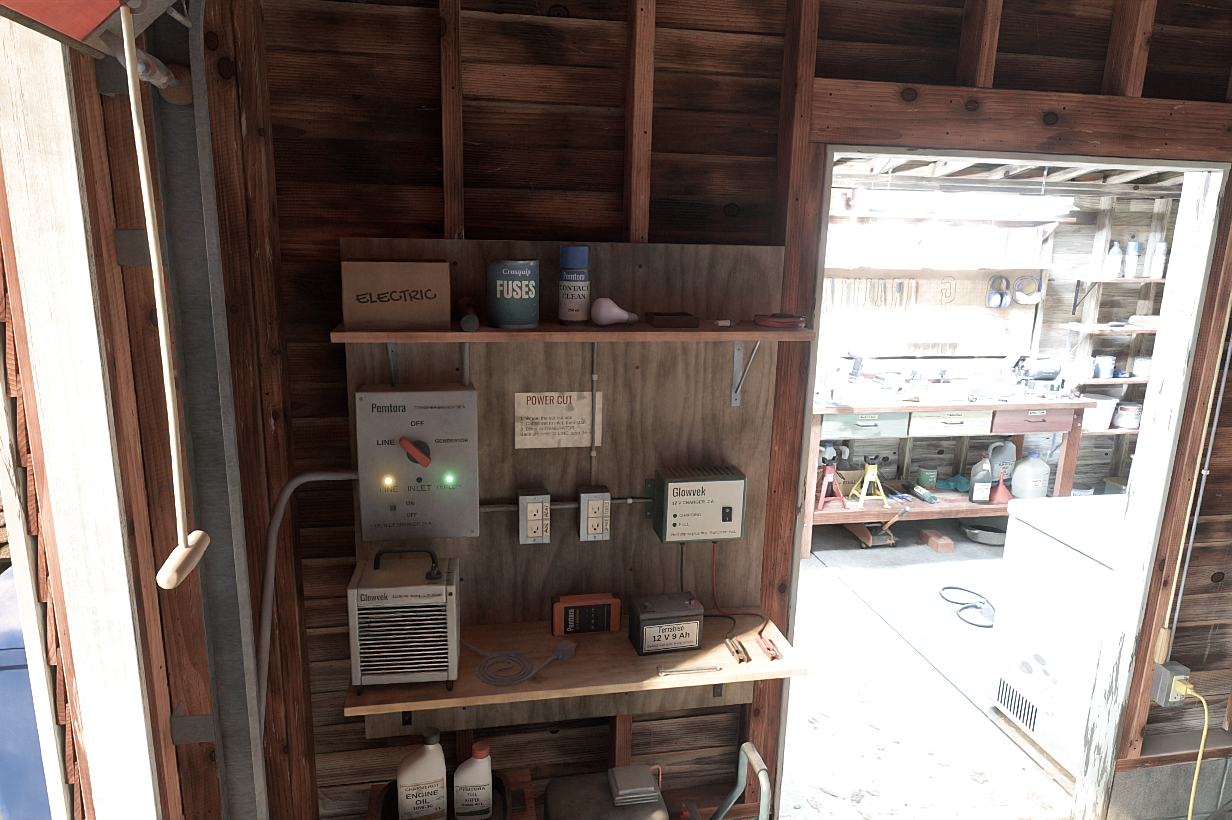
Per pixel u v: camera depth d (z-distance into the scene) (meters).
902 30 1.914
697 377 1.896
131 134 1.210
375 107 1.734
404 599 1.604
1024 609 2.986
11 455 0.968
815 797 2.692
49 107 0.878
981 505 4.755
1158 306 5.437
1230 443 2.379
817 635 3.757
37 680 1.036
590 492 1.862
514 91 1.782
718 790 2.278
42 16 0.742
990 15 1.849
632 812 1.824
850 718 3.130
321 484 1.901
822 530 5.055
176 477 0.825
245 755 1.187
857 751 2.934
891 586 4.290
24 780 1.893
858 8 1.880
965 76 1.921
